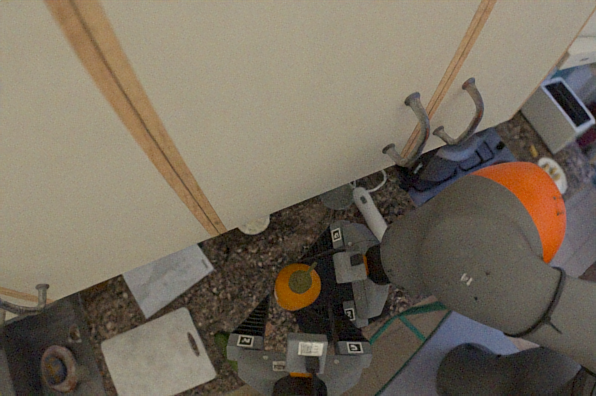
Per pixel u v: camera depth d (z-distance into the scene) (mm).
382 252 339
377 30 198
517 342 1646
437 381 778
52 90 127
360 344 338
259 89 207
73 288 352
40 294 291
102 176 207
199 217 340
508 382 565
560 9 237
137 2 114
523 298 190
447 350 826
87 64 127
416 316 1729
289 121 257
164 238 348
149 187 249
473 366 688
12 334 821
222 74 180
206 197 309
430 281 255
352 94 258
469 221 218
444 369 777
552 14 243
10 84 107
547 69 378
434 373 798
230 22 149
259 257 948
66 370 862
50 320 930
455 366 748
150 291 886
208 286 904
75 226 241
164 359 796
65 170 181
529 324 193
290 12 158
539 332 191
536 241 211
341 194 1044
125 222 278
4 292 266
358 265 356
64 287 336
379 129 339
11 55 95
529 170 239
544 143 1194
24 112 125
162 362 792
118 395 744
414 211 330
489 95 380
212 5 134
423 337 1492
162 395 751
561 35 293
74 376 872
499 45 271
